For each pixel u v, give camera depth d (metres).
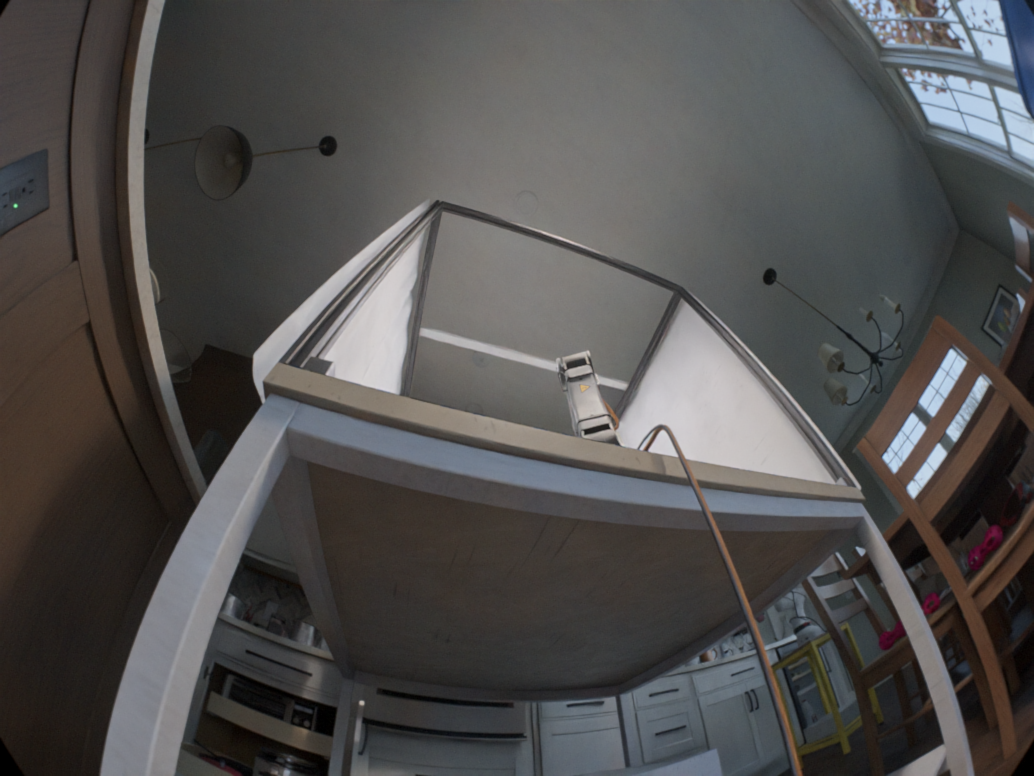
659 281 1.357
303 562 0.406
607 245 2.172
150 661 0.096
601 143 1.835
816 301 2.384
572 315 2.427
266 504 1.927
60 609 0.149
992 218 1.024
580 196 2.005
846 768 0.549
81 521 0.240
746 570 0.566
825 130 1.641
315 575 0.426
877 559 0.406
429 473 0.309
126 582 0.329
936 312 2.146
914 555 0.755
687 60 1.532
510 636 0.638
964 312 1.749
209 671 0.887
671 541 0.463
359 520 0.406
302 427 0.284
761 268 2.246
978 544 1.071
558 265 2.236
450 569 0.472
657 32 1.454
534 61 1.577
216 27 1.135
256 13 1.173
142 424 0.402
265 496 0.248
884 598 0.856
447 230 2.087
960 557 0.568
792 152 1.771
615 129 1.789
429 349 2.521
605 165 1.905
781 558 0.566
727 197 1.984
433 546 0.437
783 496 0.436
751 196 1.968
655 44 1.496
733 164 1.863
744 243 2.149
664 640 0.754
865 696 0.496
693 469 0.405
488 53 1.543
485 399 2.774
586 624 0.620
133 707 0.067
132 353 0.360
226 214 1.855
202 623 0.143
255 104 1.510
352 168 1.833
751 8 1.269
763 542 0.509
